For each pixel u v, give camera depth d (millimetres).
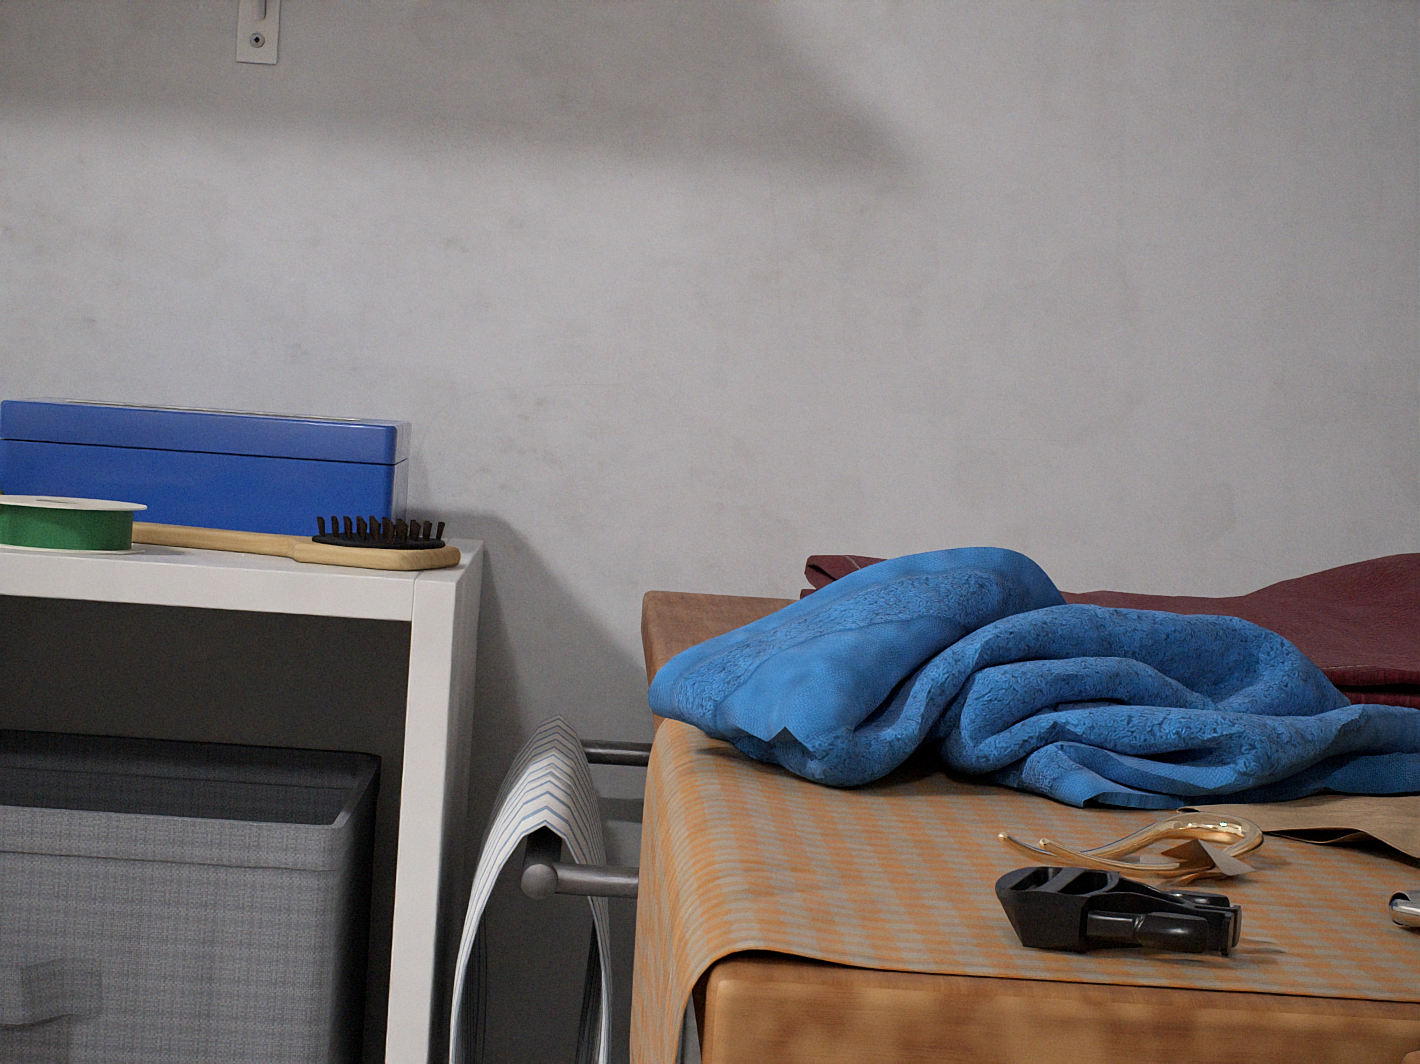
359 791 1557
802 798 927
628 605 1766
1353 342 1770
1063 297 1764
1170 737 953
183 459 1582
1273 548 1776
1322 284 1768
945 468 1767
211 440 1582
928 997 661
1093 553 1773
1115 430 1769
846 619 979
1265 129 1762
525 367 1757
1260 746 953
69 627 1736
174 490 1583
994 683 965
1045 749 956
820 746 938
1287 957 717
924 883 787
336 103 1745
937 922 733
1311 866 861
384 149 1748
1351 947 736
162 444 1582
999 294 1763
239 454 1712
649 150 1752
